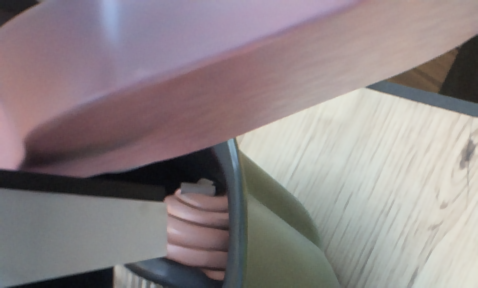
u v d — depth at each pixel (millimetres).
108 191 96
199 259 308
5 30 75
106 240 95
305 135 391
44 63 74
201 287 304
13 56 76
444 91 1387
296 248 287
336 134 374
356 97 372
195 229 309
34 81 75
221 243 310
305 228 315
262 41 75
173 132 109
